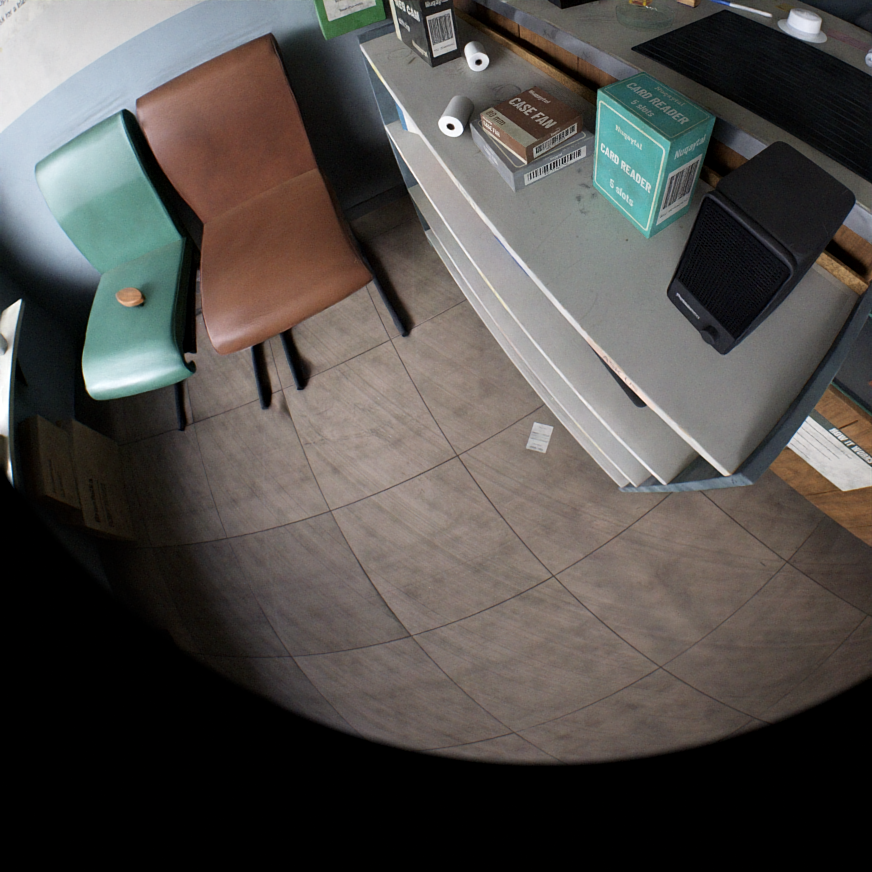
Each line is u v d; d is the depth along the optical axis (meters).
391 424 0.888
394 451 0.819
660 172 0.382
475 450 0.844
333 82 1.230
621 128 0.415
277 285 0.755
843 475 0.434
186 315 0.701
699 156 0.405
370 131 1.412
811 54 0.589
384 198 1.584
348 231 0.918
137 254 0.760
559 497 0.729
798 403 0.250
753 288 0.259
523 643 0.345
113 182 0.668
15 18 0.344
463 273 0.983
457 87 0.726
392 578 0.484
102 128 0.634
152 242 0.789
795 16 0.651
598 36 0.648
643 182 0.414
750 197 0.269
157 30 0.756
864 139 0.407
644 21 0.696
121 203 0.698
